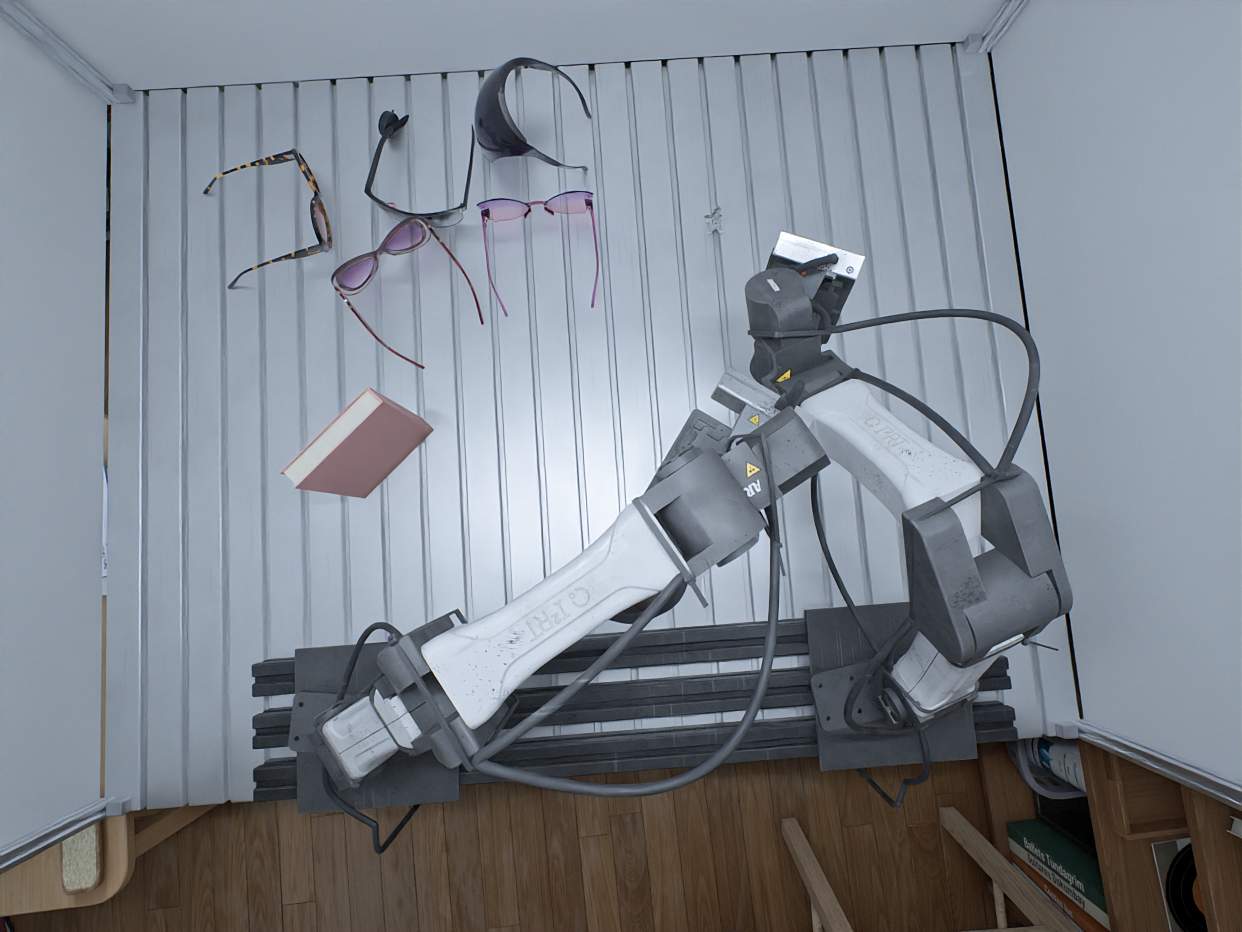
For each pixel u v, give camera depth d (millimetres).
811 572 883
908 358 916
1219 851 899
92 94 912
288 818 1512
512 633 436
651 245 928
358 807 800
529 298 930
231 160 933
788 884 1512
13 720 732
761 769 1538
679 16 880
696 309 919
